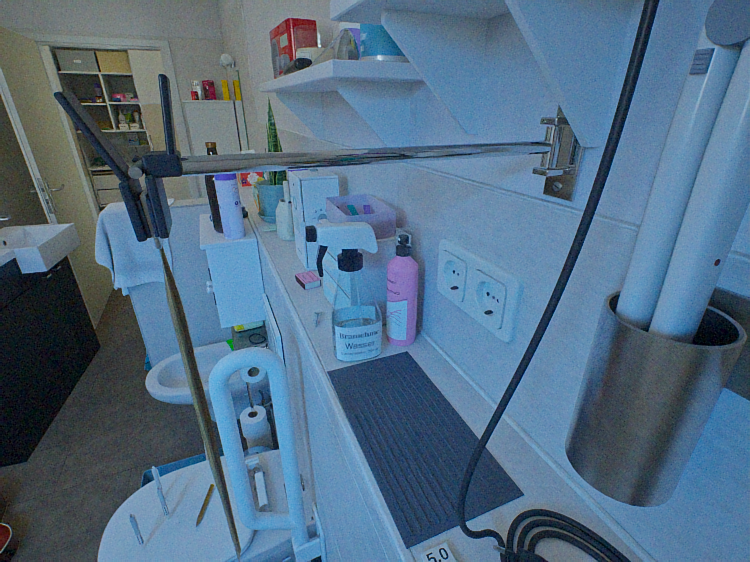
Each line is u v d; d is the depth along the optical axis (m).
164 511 1.100
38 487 1.695
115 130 4.418
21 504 1.622
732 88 0.165
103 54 4.161
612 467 0.237
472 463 0.264
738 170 0.172
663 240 0.205
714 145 0.174
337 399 0.478
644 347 0.203
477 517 0.341
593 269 0.312
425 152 0.266
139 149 4.999
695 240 0.188
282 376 0.618
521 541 0.317
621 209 0.292
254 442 1.694
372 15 0.370
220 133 3.162
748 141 0.167
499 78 0.385
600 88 0.277
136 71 4.230
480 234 0.440
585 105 0.277
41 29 2.796
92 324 2.607
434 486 0.366
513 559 0.304
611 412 0.228
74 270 2.689
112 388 2.288
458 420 0.443
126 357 2.570
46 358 2.062
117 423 2.036
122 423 2.036
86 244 3.036
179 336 0.241
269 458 1.364
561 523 0.330
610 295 0.241
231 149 3.241
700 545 0.270
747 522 0.240
